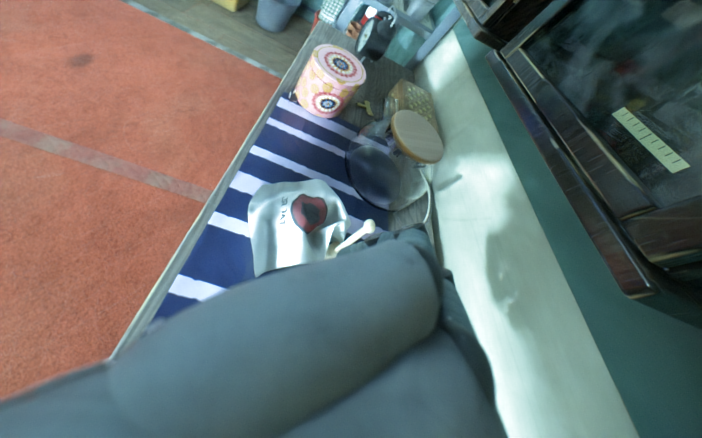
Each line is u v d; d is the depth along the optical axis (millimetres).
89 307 695
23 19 1114
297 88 479
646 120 250
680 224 143
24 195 774
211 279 259
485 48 549
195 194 969
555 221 289
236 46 1612
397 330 53
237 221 302
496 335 302
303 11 2217
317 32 688
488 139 441
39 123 902
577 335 246
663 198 219
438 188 495
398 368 51
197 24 1579
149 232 843
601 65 309
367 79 650
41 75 1003
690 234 139
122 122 1020
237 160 350
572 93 324
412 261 64
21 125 877
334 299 51
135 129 1024
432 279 63
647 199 158
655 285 142
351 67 475
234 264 275
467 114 519
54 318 661
